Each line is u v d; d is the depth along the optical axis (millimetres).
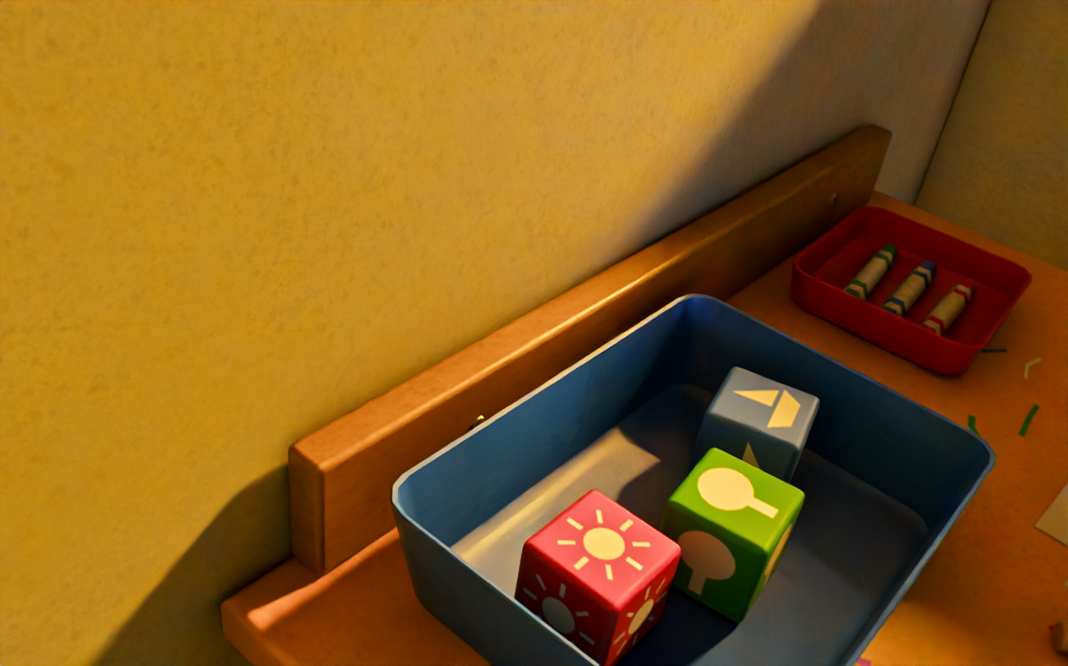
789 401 400
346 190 299
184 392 285
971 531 413
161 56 229
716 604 352
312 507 331
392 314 346
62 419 256
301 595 344
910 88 691
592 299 424
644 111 416
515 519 383
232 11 238
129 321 258
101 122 225
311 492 328
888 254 579
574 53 357
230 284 280
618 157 417
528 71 341
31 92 209
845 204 626
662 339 441
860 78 602
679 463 422
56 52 209
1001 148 783
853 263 590
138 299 257
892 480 414
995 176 794
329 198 295
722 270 513
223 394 298
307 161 281
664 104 427
